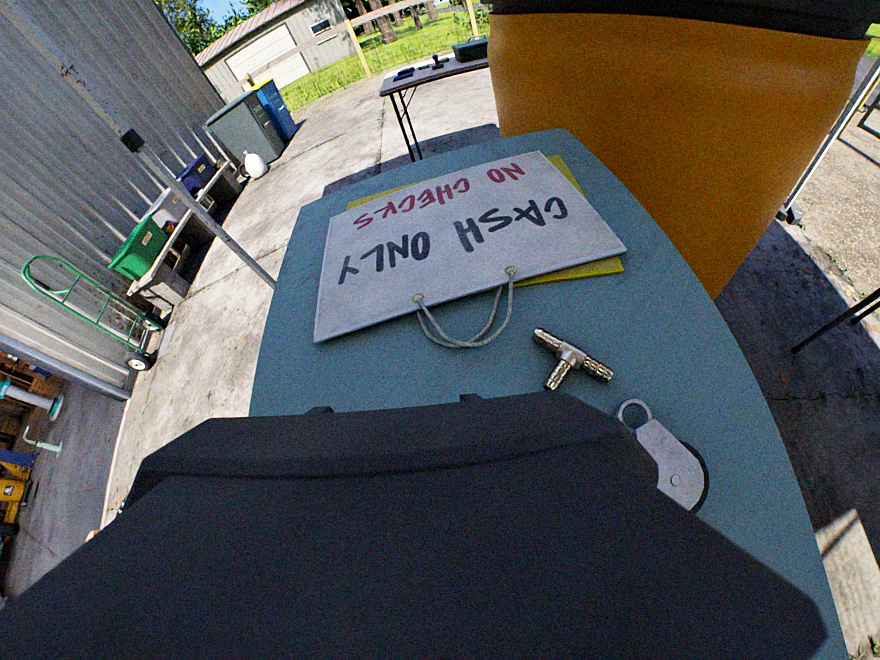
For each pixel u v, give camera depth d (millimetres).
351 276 348
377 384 281
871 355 584
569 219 303
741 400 178
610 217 304
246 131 2834
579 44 338
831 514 462
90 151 1457
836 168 1017
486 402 64
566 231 295
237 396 1398
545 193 335
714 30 205
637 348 228
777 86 214
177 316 2093
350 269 356
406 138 1396
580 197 317
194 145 2809
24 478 1999
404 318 310
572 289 273
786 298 839
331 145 2877
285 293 393
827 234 871
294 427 54
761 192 376
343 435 50
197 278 2297
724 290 958
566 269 280
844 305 710
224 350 1619
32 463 2197
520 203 336
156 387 1716
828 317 727
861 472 461
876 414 502
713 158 356
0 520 1695
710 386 192
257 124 2817
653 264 261
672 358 214
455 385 259
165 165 2346
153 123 2128
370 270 344
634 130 398
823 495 501
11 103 738
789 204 949
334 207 474
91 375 1474
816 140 264
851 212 856
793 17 144
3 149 771
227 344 1637
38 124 958
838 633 69
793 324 785
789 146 279
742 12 172
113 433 1674
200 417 1414
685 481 152
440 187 398
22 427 3323
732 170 357
